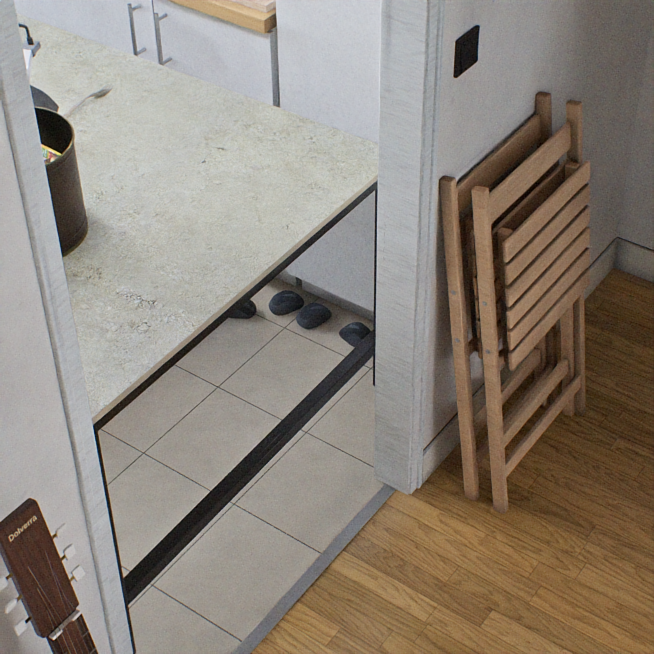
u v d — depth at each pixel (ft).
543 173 9.316
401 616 9.483
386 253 9.012
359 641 9.320
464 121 8.681
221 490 9.497
